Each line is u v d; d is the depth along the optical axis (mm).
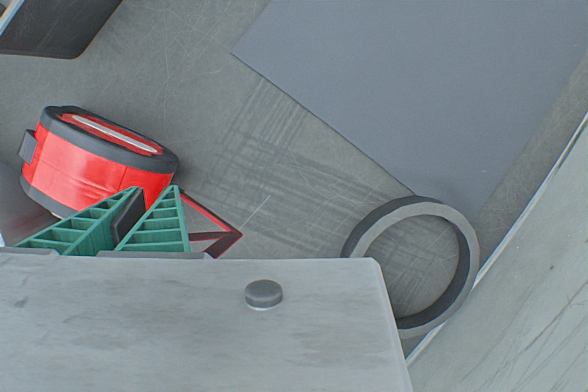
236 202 293
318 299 76
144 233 129
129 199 164
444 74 282
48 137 211
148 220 138
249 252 298
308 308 74
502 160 290
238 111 286
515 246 290
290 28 277
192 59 281
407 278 302
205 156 289
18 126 284
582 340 185
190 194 292
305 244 298
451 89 284
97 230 135
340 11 276
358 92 283
